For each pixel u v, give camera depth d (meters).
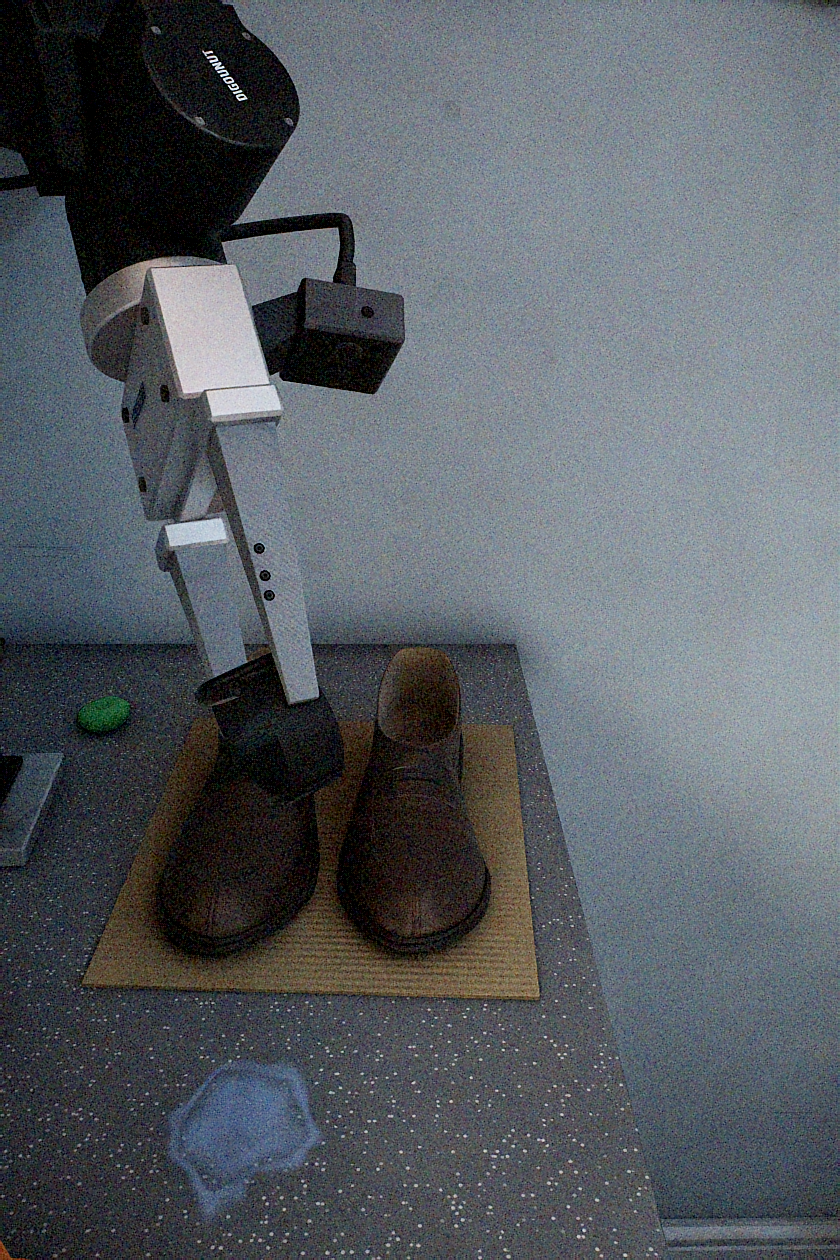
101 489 1.101
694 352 1.065
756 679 1.194
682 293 1.045
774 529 1.132
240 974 0.710
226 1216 0.557
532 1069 0.646
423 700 0.975
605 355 1.064
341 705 1.044
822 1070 1.397
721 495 1.118
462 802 0.811
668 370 1.071
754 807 1.253
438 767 0.810
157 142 0.404
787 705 1.207
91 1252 0.538
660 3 0.955
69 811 0.880
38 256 1.020
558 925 0.762
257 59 0.421
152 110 0.397
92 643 1.162
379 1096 0.626
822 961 1.335
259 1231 0.550
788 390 1.080
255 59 0.421
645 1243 0.546
